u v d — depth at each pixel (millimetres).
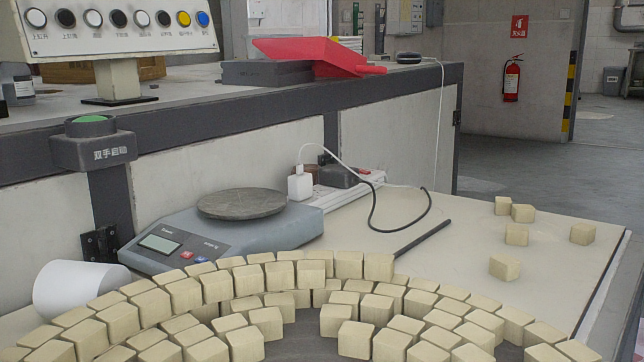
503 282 663
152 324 516
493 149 5285
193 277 569
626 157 4863
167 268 659
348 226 862
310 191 893
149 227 752
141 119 760
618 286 696
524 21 5447
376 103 1280
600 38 9153
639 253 795
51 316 576
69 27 720
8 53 705
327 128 1140
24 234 645
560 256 734
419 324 509
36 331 466
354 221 884
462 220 879
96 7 758
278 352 508
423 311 549
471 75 5927
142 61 1344
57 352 435
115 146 651
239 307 547
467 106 6044
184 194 839
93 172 713
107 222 742
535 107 5592
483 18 5695
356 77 1213
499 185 4086
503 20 5574
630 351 891
